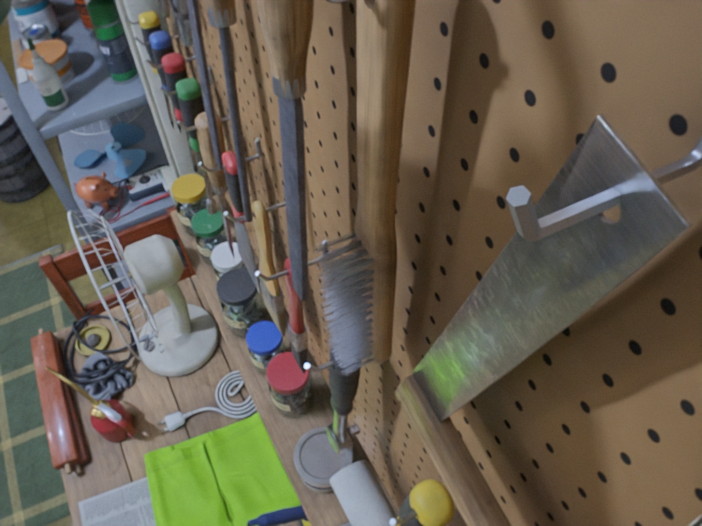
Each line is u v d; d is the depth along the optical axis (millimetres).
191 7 412
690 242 141
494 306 184
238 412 1134
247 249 674
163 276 1004
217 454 1070
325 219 462
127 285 1815
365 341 356
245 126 612
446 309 308
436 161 254
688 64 121
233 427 1111
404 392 300
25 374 2160
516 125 191
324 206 450
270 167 576
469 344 213
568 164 125
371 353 361
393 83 197
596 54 145
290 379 796
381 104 204
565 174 128
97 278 2459
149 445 1097
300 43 269
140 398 1161
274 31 261
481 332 200
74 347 1235
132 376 1179
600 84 149
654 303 162
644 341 172
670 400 169
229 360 1215
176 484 1036
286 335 965
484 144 213
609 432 208
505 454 309
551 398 240
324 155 399
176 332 1204
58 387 1131
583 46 148
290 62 277
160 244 1002
